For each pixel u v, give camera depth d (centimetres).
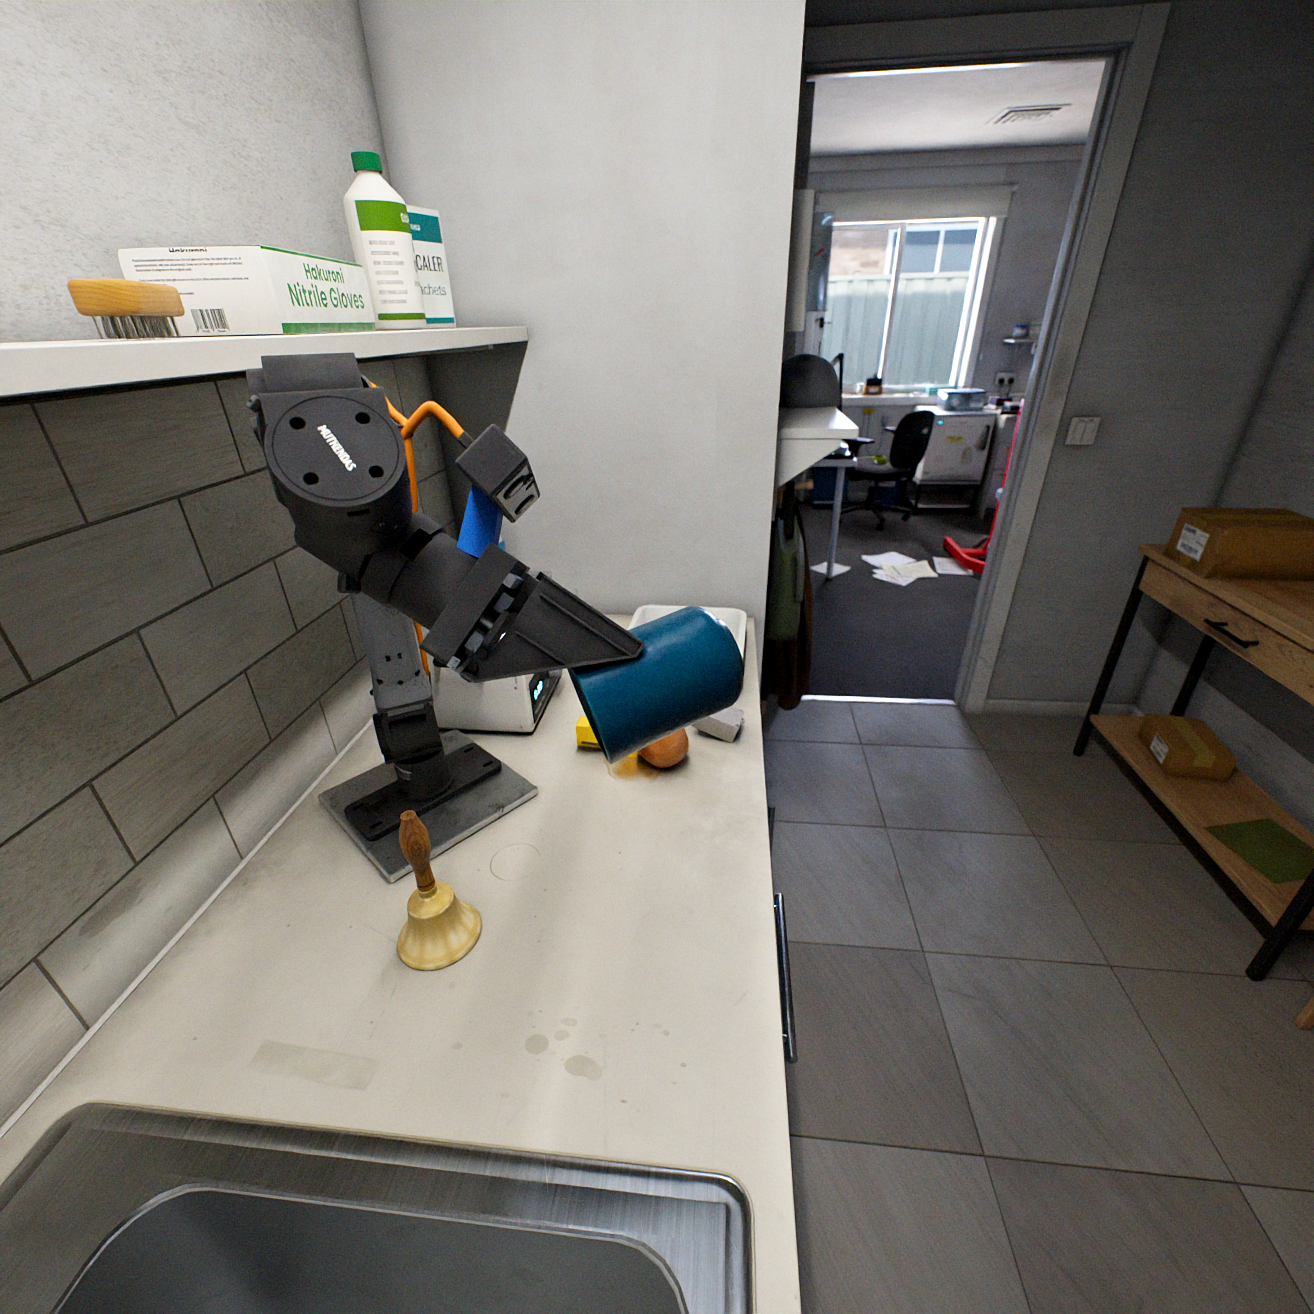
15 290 48.8
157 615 61.0
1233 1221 113.0
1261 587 164.1
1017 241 460.7
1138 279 184.7
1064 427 205.3
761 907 66.2
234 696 71.0
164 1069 52.9
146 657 60.0
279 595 77.6
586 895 68.1
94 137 54.4
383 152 98.7
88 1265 41.9
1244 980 153.3
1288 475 184.2
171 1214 45.6
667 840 75.0
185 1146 47.7
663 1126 48.4
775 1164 46.1
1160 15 157.4
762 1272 40.9
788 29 87.7
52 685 51.7
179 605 63.6
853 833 199.5
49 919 52.0
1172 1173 119.4
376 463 30.1
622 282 104.4
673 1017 56.0
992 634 240.1
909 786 218.9
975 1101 131.0
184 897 65.2
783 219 98.1
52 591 51.4
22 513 49.0
